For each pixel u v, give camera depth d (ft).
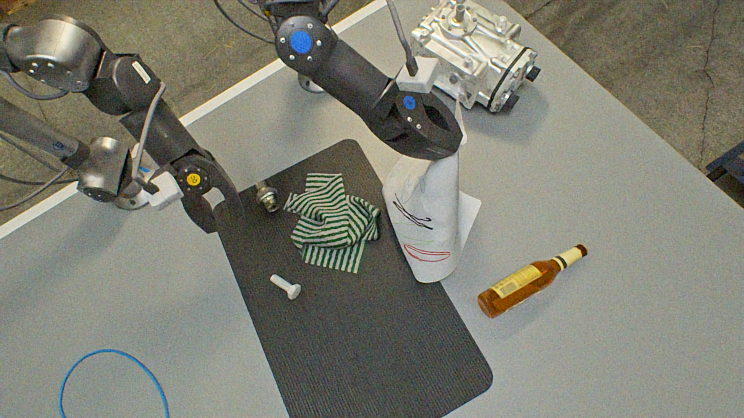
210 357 2.494
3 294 2.759
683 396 2.205
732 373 2.223
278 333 2.496
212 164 1.987
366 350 2.417
